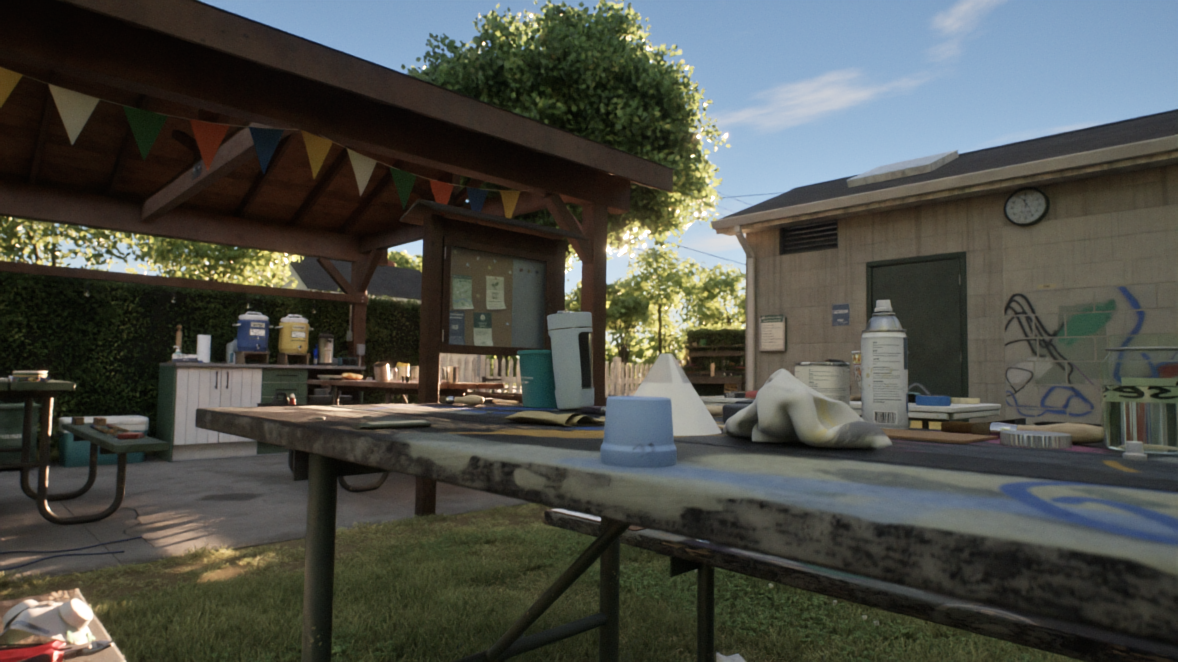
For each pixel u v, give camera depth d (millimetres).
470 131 4282
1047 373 5854
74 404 6322
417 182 7382
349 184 7121
